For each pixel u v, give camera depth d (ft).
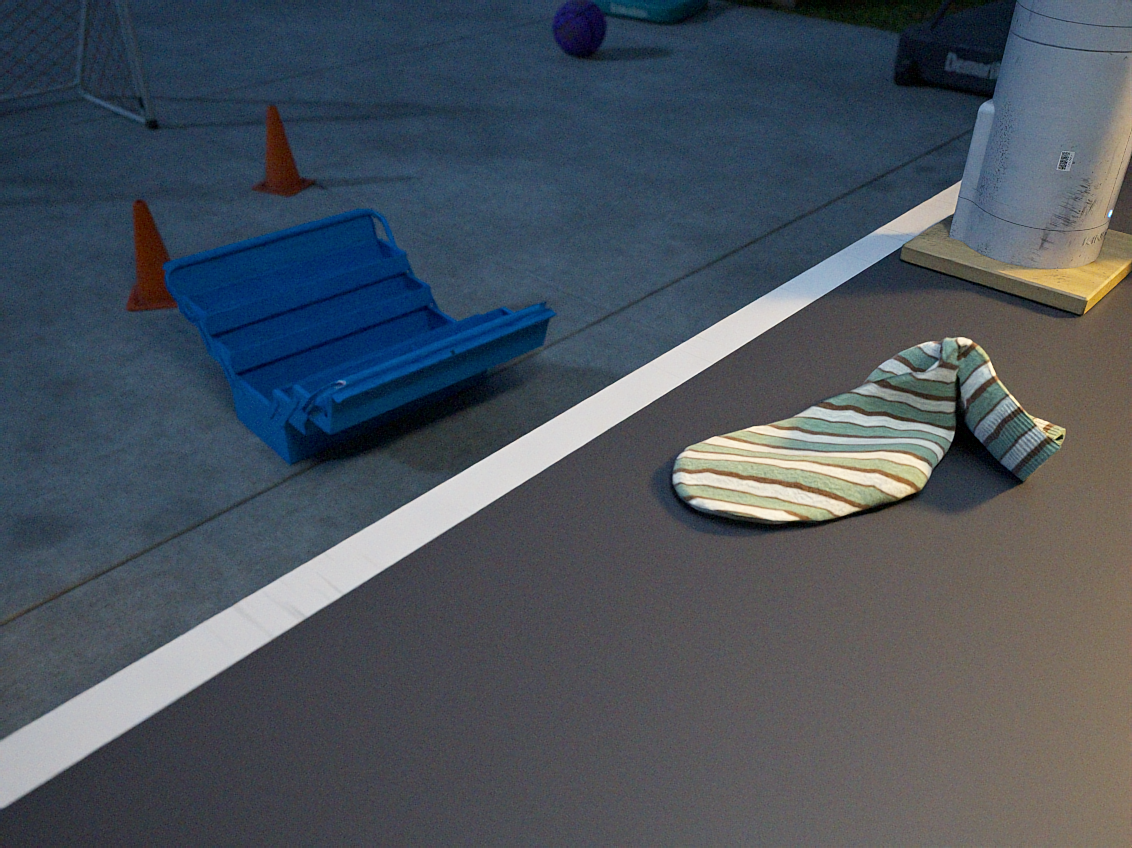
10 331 7.264
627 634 1.396
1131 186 2.850
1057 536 1.583
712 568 1.511
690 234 8.866
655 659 1.359
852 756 1.233
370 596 1.453
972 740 1.256
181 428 6.271
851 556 1.537
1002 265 2.306
